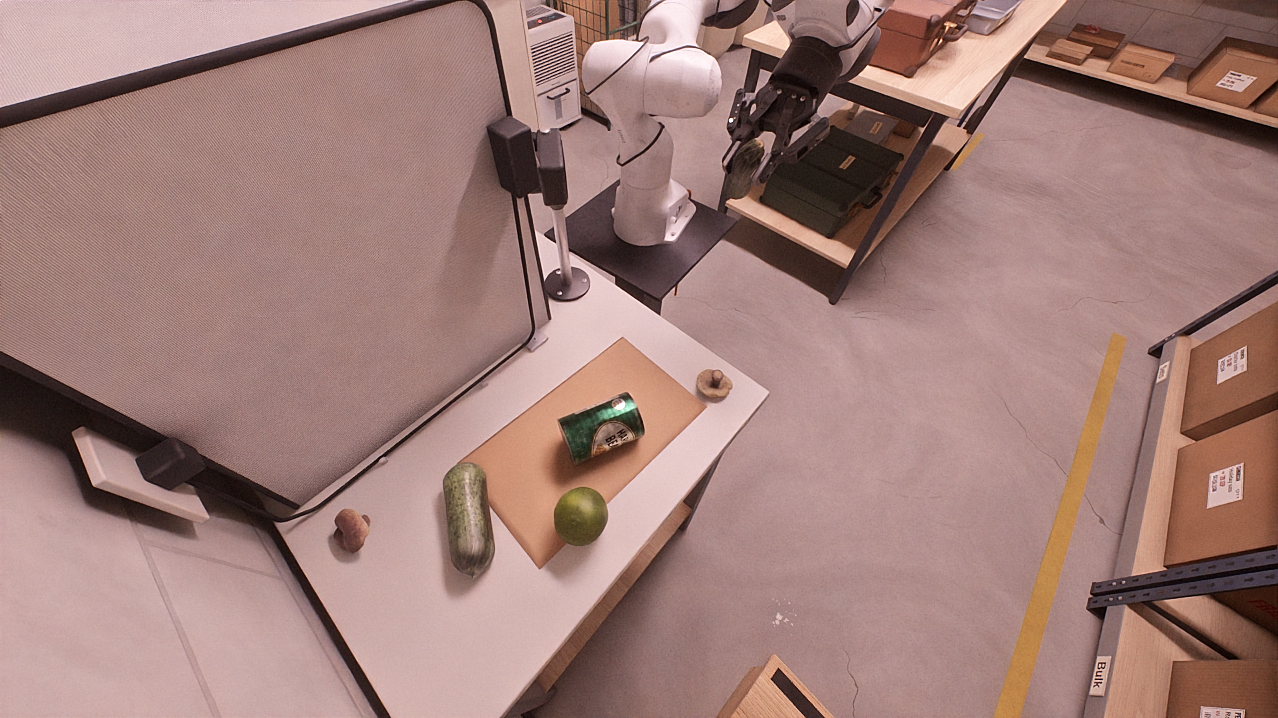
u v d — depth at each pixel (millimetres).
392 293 528
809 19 530
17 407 377
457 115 467
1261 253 2199
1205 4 2984
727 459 1501
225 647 375
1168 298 2000
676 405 717
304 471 579
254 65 329
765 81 3222
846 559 1323
